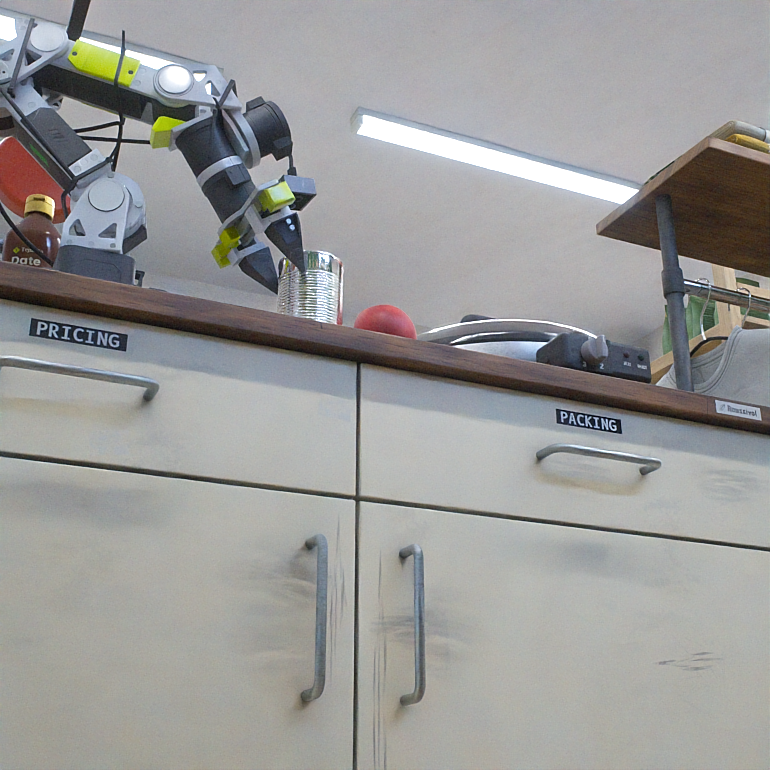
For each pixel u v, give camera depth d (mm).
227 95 1197
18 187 2172
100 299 1008
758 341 1579
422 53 3196
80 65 1191
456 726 1022
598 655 1116
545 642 1095
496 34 3118
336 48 3176
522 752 1041
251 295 4654
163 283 4497
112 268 1101
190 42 3152
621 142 3617
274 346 1094
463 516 1108
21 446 944
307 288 1175
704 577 1211
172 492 987
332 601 1014
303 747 954
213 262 4407
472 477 1129
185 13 3038
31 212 1283
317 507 1042
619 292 4655
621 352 1289
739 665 1188
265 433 1047
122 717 899
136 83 1199
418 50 3183
